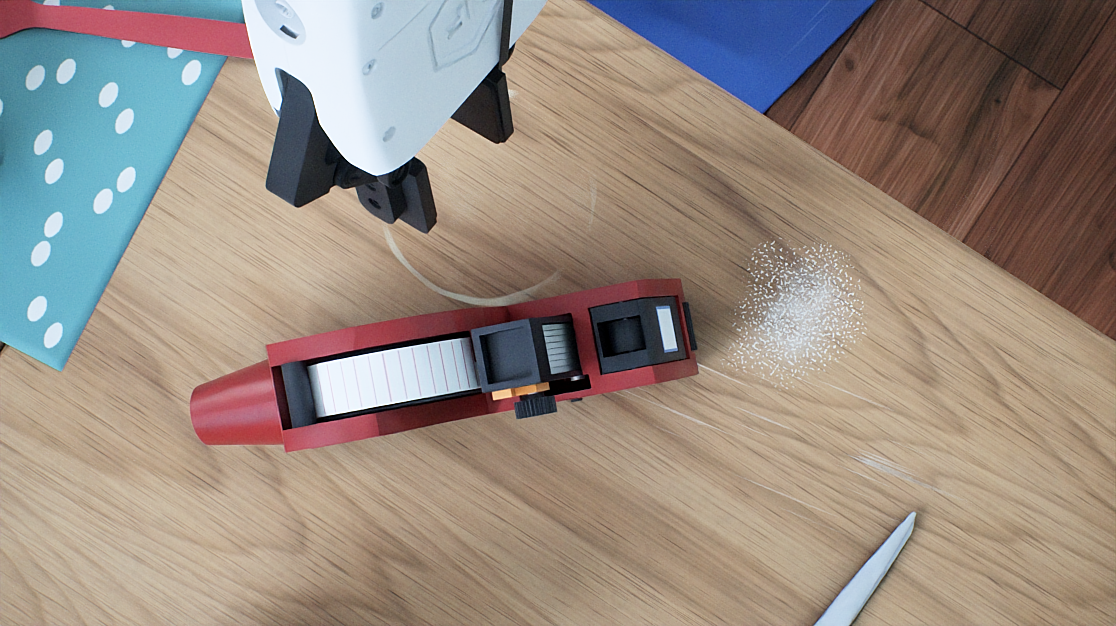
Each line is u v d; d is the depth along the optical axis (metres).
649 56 0.905
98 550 0.895
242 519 0.896
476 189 0.902
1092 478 0.897
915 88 1.809
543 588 0.895
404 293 0.900
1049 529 0.896
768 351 0.899
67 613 0.894
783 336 0.899
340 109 0.584
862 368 0.899
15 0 0.902
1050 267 1.802
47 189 0.902
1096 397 0.898
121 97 0.904
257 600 0.894
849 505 0.896
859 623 0.894
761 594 0.895
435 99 0.611
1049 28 1.812
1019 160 1.807
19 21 0.902
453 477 0.897
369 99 0.579
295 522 0.896
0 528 0.896
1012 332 0.900
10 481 0.897
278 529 0.896
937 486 0.897
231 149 0.903
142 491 0.896
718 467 0.897
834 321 0.900
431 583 0.895
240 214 0.902
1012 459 0.897
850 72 1.810
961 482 0.897
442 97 0.614
